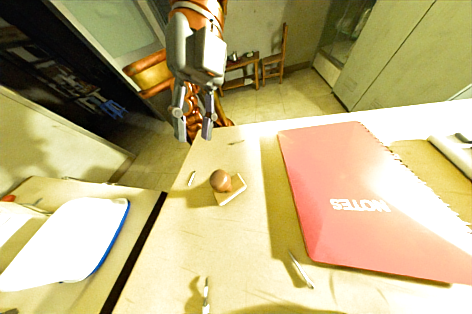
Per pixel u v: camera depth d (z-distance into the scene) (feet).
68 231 0.582
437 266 0.297
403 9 2.016
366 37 2.730
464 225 0.324
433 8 1.670
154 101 1.681
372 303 0.310
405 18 1.993
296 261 0.389
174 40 0.354
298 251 0.410
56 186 1.404
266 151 0.720
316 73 5.548
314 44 5.376
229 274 0.424
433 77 1.690
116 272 0.621
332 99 4.125
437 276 0.289
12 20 8.838
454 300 0.282
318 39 5.217
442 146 0.455
